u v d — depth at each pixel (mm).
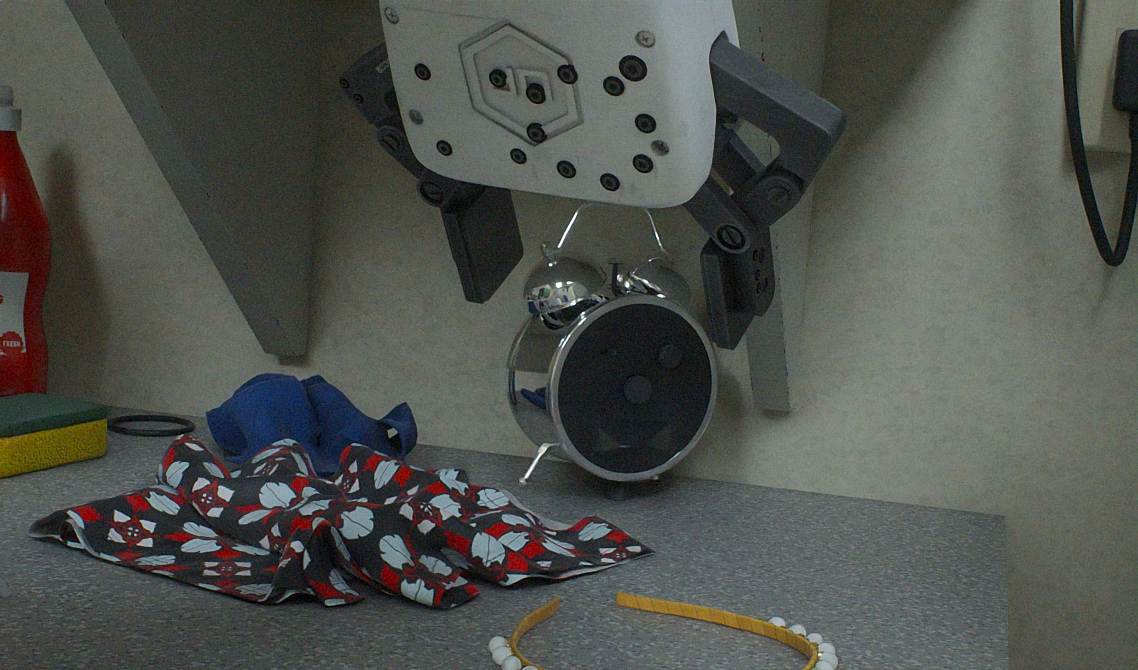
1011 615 1023
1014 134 992
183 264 1147
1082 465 1002
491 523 845
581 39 446
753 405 1032
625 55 444
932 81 1002
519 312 1086
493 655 658
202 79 942
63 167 1163
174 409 1161
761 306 513
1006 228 999
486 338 1094
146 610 700
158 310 1156
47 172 1167
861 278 1025
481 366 1097
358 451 948
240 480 843
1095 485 1002
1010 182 996
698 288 1053
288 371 1135
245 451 991
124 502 812
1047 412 1004
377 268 1109
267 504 833
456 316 1098
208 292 1144
